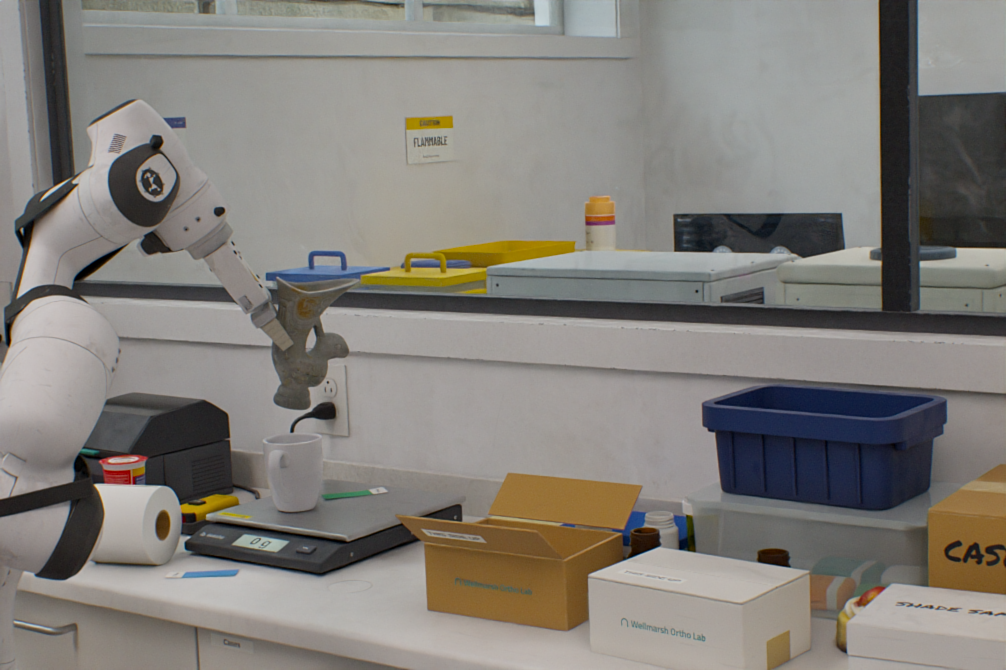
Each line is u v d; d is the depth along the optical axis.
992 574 1.766
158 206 1.889
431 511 2.391
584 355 2.385
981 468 2.076
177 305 2.869
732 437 2.010
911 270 2.130
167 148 1.951
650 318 2.362
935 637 1.598
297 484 2.375
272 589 2.171
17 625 2.323
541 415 2.458
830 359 2.163
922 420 1.933
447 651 1.893
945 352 2.071
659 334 2.308
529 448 2.478
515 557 1.968
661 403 2.335
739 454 2.010
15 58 3.019
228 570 2.267
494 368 2.497
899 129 2.111
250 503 2.460
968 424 2.078
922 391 2.108
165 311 2.878
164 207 1.900
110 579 2.252
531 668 1.825
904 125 2.106
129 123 1.924
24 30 3.007
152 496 2.290
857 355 2.140
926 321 2.124
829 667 1.784
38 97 3.034
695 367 2.281
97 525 1.720
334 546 2.248
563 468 2.447
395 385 2.614
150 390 2.945
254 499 2.698
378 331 2.604
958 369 2.064
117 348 1.763
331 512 2.382
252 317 2.031
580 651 1.871
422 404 2.587
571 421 2.428
